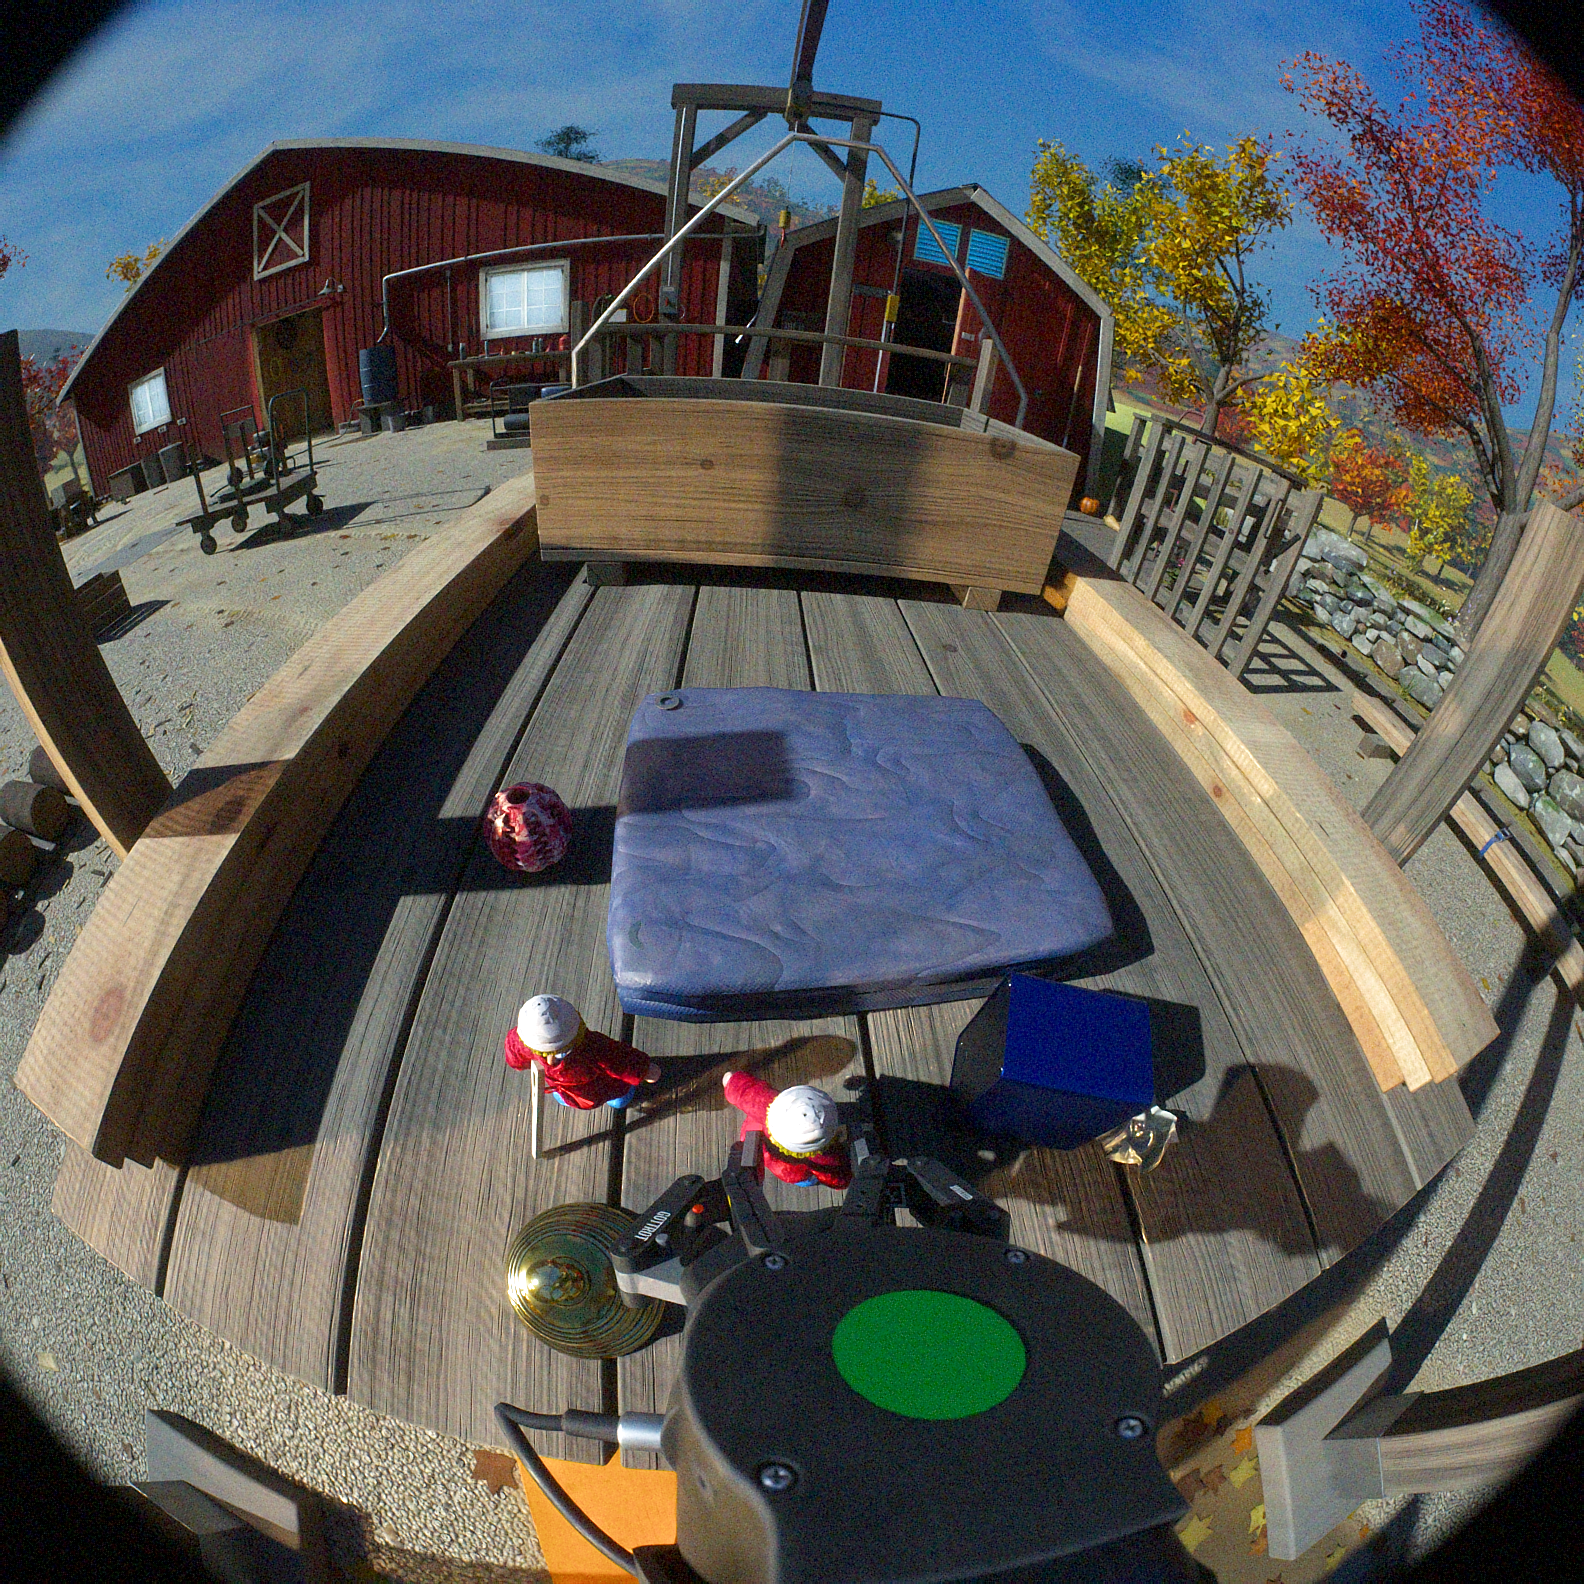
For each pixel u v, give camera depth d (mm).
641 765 422
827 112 2489
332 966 314
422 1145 243
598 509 737
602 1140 273
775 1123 206
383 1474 219
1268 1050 333
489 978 339
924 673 708
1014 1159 283
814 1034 344
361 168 3809
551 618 726
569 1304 169
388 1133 242
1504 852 1261
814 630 764
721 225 5556
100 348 3533
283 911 337
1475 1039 232
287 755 359
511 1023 318
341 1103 246
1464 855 1478
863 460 725
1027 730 637
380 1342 145
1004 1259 61
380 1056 277
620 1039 324
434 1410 125
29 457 112
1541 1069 655
